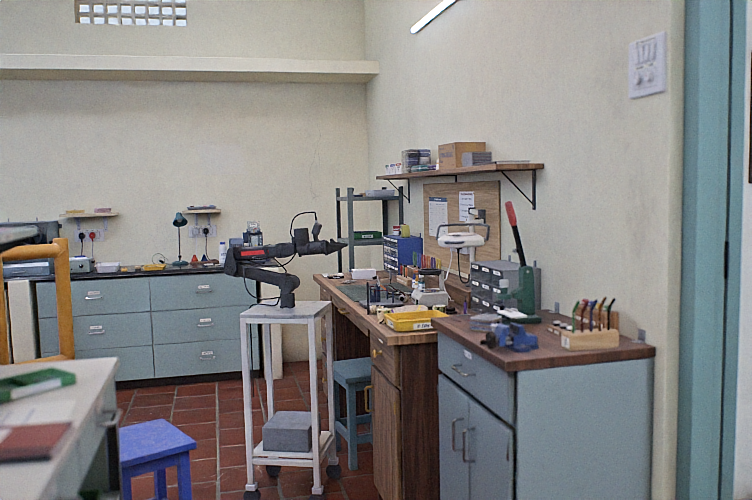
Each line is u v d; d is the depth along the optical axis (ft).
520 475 5.664
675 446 5.870
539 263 7.975
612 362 5.788
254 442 11.287
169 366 14.555
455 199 10.554
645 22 5.811
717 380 5.728
